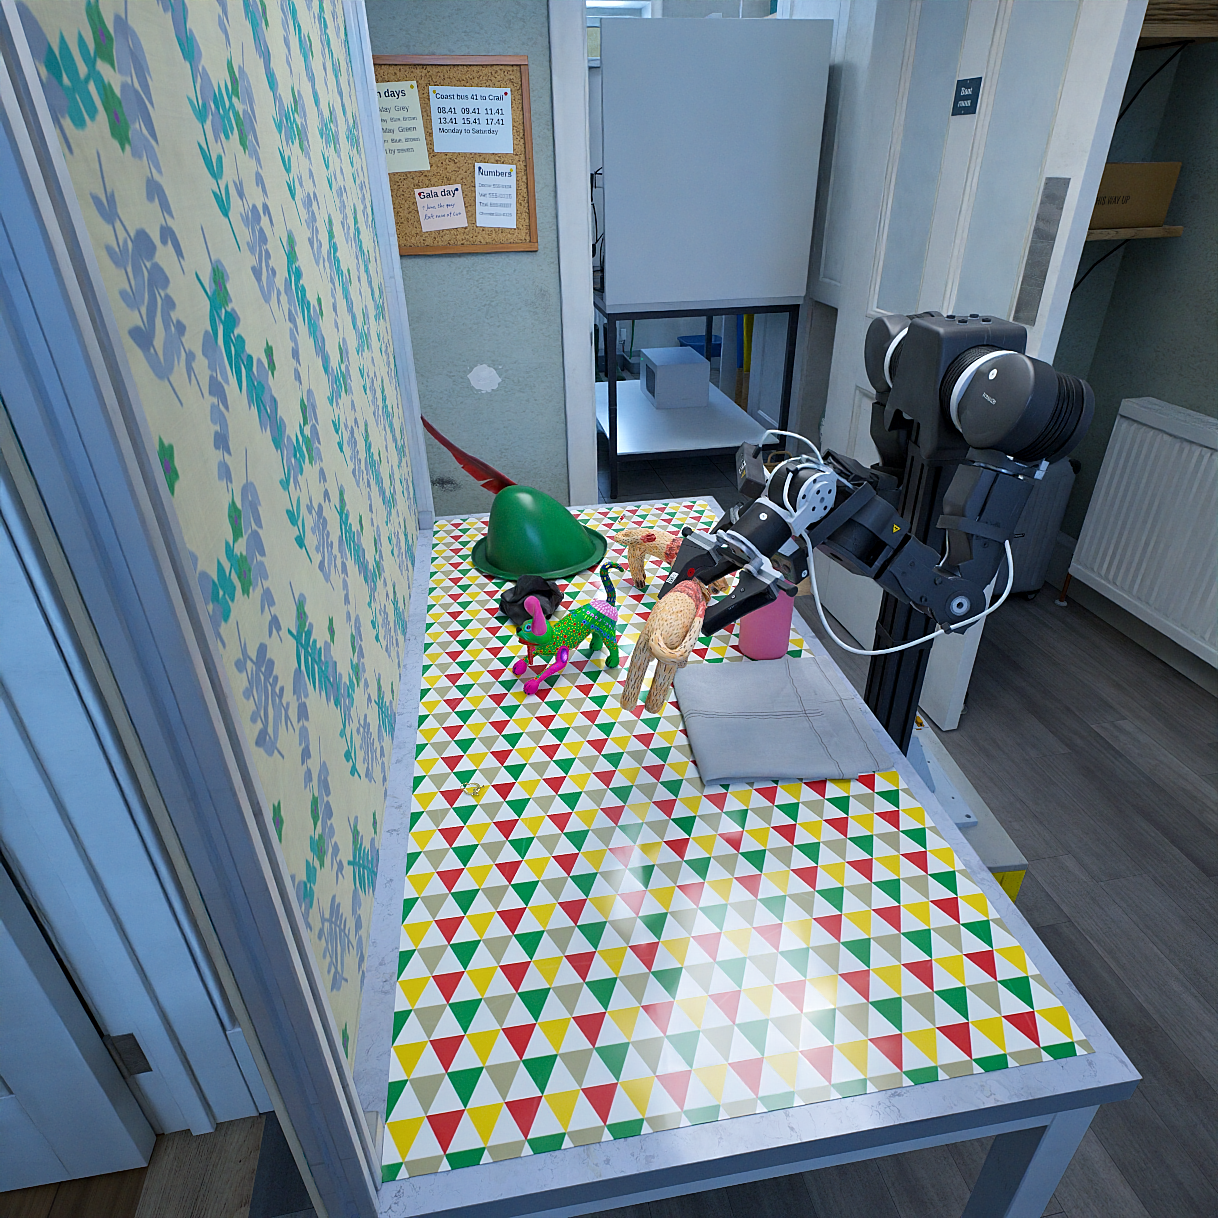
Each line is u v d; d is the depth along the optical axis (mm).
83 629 293
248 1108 1335
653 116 2986
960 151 1840
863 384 2372
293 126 729
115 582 291
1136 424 2377
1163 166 2154
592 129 4127
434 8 1873
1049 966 693
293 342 649
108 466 266
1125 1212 1211
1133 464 2403
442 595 1295
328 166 896
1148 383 2465
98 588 286
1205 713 2265
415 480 1508
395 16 1866
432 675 1095
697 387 4221
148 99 394
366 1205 521
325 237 836
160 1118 1303
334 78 1003
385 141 1972
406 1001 672
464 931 732
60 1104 1167
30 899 1042
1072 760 2099
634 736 973
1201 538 2207
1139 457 2369
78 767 953
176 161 424
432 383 2291
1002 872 1210
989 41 1711
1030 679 2422
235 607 449
